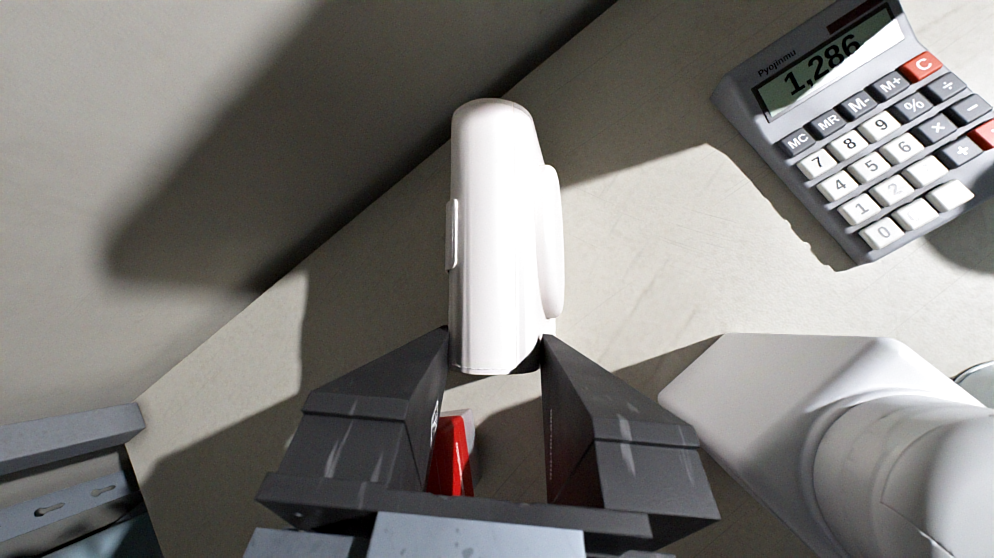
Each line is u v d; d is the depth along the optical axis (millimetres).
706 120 264
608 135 280
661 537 86
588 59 292
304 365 316
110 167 194
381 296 308
